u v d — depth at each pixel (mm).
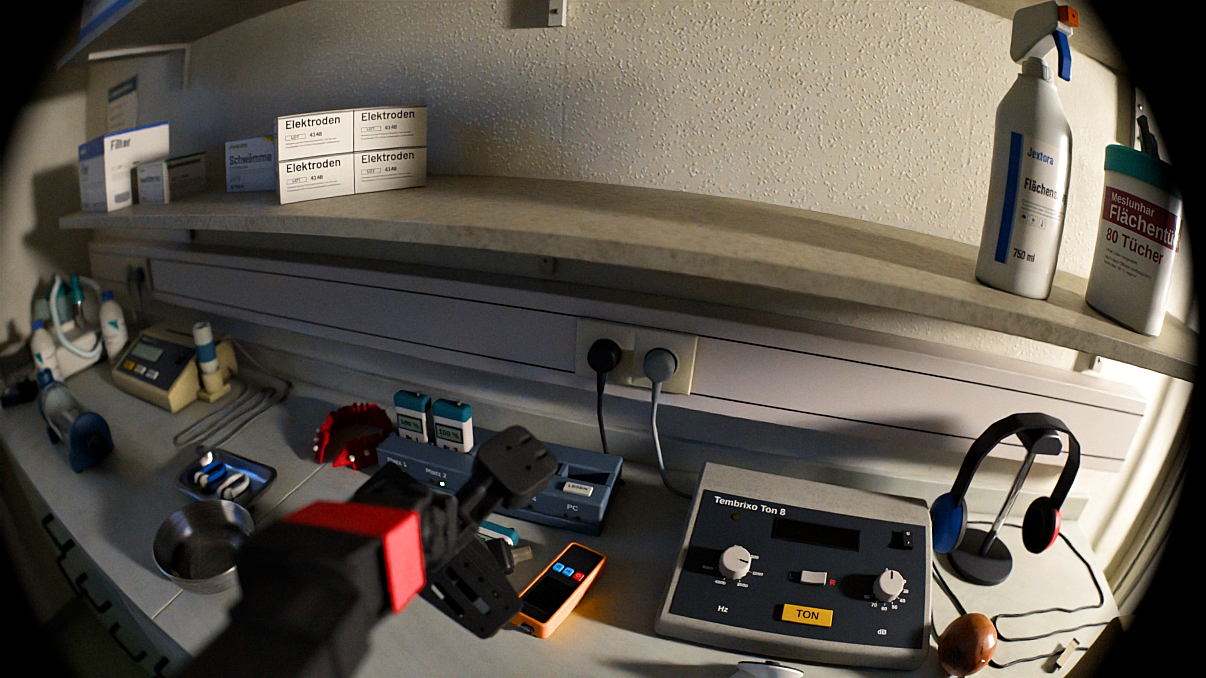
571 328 732
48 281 1041
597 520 659
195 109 875
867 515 581
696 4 583
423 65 714
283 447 798
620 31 624
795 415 681
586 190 632
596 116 678
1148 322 299
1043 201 325
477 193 589
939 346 626
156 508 607
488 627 355
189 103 875
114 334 930
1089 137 454
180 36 725
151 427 789
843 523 578
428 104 736
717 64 607
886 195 601
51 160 950
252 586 170
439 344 806
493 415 883
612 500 718
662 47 618
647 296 730
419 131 609
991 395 582
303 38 748
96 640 1043
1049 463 577
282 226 495
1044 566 550
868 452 731
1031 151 315
